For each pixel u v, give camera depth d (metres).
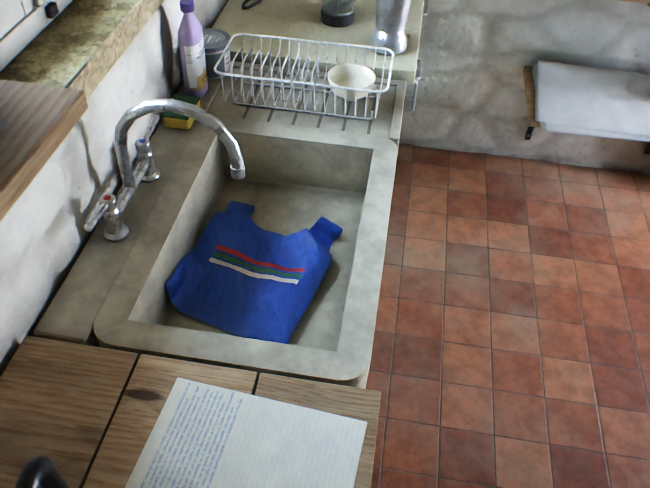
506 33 2.518
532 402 2.009
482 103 2.755
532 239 2.531
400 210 2.628
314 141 1.485
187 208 1.346
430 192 2.716
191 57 1.509
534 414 1.979
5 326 1.010
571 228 2.586
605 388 2.053
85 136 1.192
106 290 1.145
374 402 0.978
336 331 1.266
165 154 1.430
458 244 2.498
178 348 1.061
